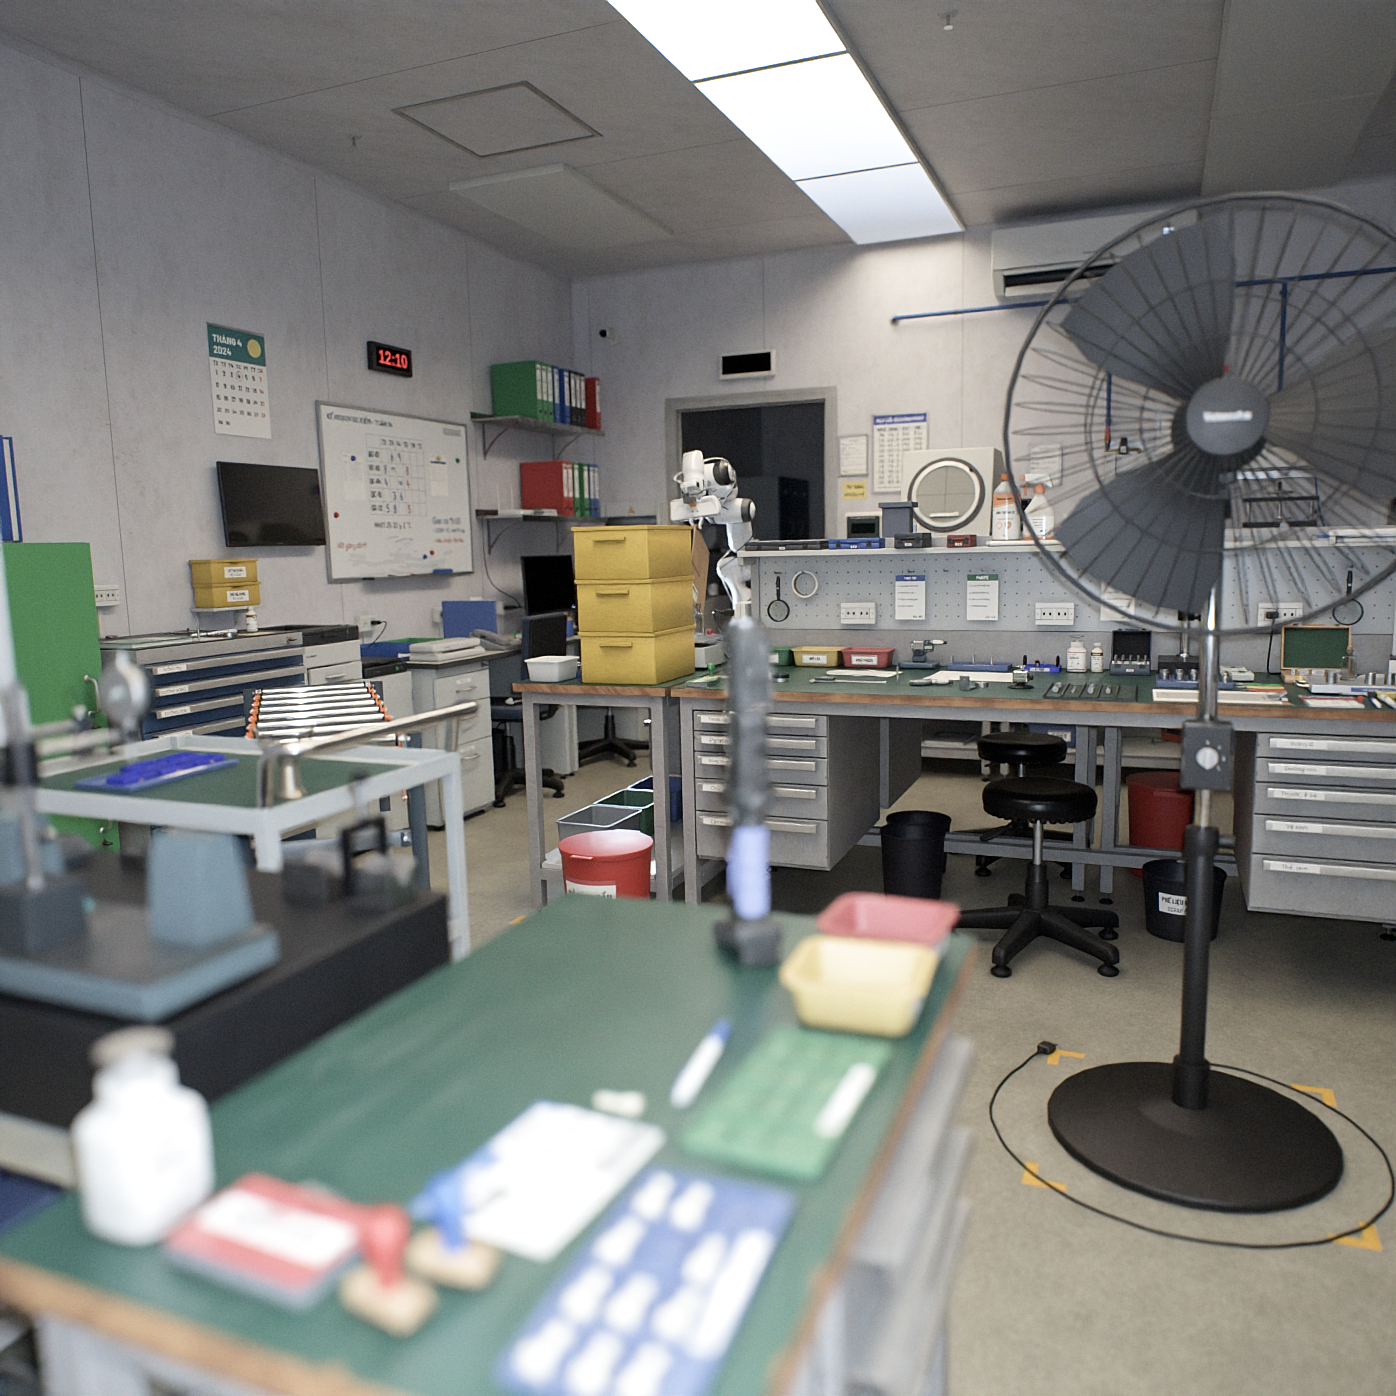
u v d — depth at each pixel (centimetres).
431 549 560.5
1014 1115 233.7
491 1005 103.0
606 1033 96.5
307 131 433.8
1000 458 566.8
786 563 388.7
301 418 473.9
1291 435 184.9
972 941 116.5
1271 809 274.1
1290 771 268.2
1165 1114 221.1
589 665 345.3
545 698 351.2
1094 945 308.8
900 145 455.9
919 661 366.6
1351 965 309.5
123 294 390.1
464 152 461.6
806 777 320.7
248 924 99.2
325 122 425.2
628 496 688.7
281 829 166.4
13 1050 92.2
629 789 412.7
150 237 399.7
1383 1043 261.8
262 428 452.8
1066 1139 219.7
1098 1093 234.7
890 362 615.2
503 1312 61.3
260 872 130.5
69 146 368.5
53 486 367.9
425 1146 78.7
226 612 439.1
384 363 517.9
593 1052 92.9
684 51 364.2
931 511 552.9
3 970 93.6
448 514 572.9
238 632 398.4
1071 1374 160.5
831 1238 67.2
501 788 527.0
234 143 434.1
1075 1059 258.1
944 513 549.2
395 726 180.0
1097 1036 269.7
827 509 640.5
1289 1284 178.4
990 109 427.9
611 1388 55.0
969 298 594.3
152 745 230.0
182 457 416.5
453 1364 57.4
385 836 120.1
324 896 117.9
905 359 611.8
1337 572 323.6
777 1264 64.9
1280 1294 176.1
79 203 372.8
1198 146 473.0
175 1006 89.5
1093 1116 225.7
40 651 316.8
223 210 430.4
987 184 519.1
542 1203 71.4
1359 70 388.9
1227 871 342.1
